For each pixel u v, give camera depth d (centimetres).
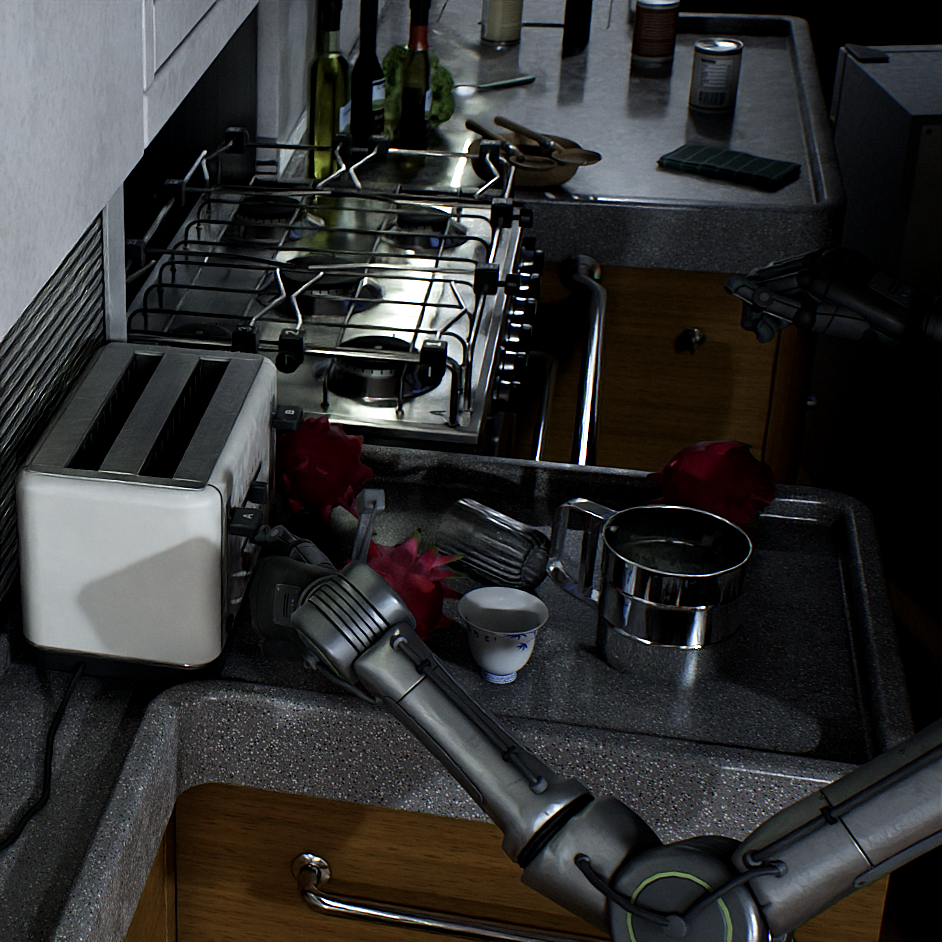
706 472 192.8
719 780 160.6
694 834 163.4
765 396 288.1
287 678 178.3
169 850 179.7
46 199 113.0
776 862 127.4
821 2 440.1
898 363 361.3
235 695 171.2
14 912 150.6
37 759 168.4
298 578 162.6
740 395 289.1
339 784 171.6
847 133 376.7
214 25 154.9
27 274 110.6
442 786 168.6
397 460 211.3
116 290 210.9
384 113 314.8
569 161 286.1
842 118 379.8
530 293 267.4
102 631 174.4
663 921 129.4
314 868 177.1
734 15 370.4
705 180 296.3
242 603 184.6
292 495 201.1
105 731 171.8
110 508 168.7
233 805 177.8
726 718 170.4
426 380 211.4
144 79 134.2
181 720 170.8
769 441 290.9
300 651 162.9
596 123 323.8
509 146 293.7
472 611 177.3
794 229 275.2
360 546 156.7
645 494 204.6
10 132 105.2
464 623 185.7
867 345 364.5
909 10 654.2
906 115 344.4
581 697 173.9
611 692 174.5
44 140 111.6
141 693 176.9
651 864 131.5
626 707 172.3
